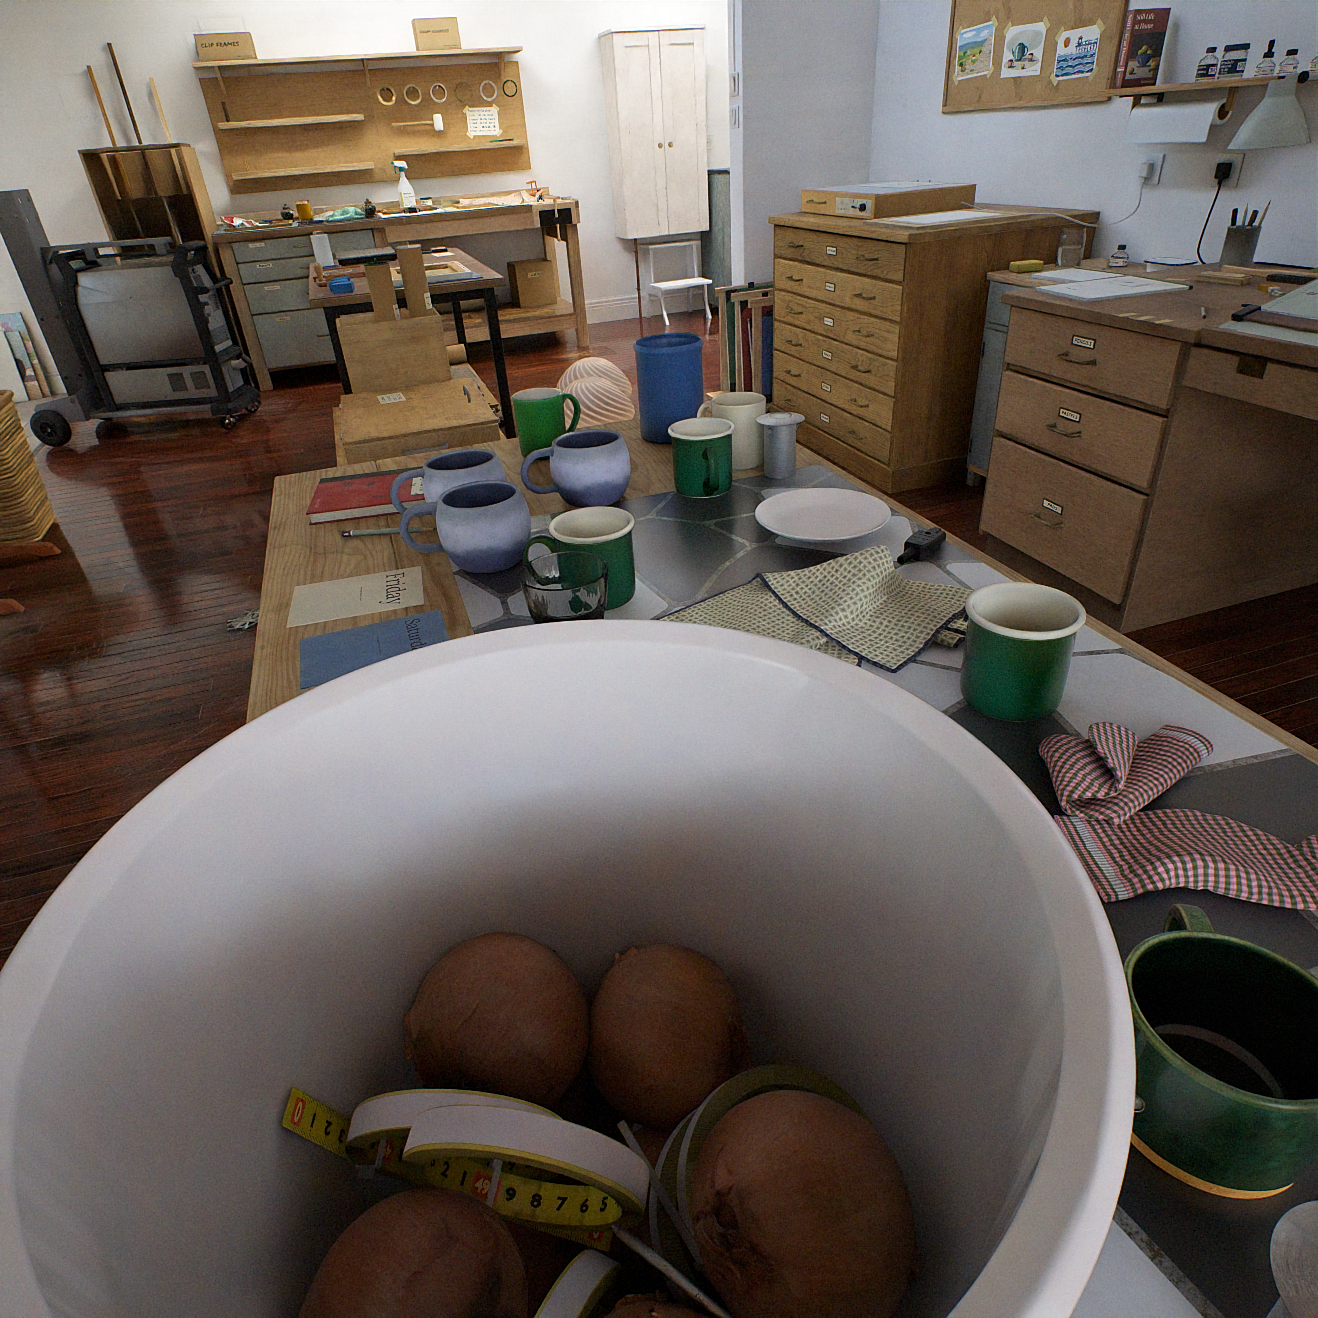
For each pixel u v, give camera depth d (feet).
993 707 2.326
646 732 1.171
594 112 19.007
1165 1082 1.262
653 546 3.476
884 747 0.966
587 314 20.948
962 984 0.895
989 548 8.705
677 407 4.492
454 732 1.131
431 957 1.243
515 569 3.375
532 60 18.182
